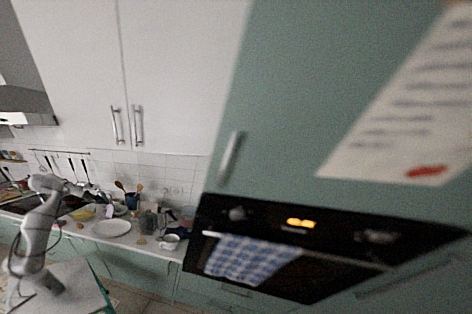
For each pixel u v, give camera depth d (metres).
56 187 0.618
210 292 0.980
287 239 0.510
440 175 0.313
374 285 0.544
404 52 0.238
